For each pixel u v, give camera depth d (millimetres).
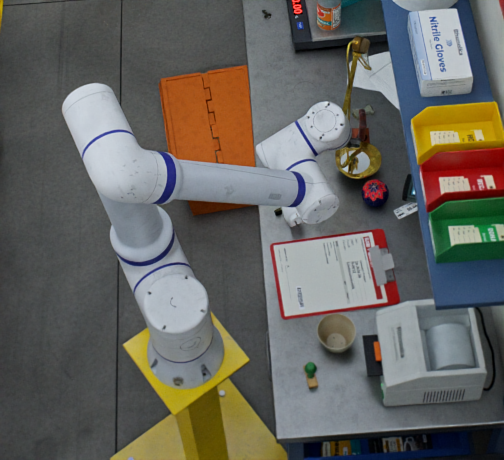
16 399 3913
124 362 3975
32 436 3829
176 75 4760
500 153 2567
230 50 4828
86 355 4000
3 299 4155
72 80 4775
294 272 3156
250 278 4151
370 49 3640
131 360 3979
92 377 3948
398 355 2838
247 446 3754
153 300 2815
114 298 4132
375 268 3144
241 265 4187
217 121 4272
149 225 2780
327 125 2820
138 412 3860
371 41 3639
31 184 4461
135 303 4115
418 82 2757
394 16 2912
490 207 2499
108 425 3838
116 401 3889
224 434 3433
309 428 2883
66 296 4148
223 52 4823
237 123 4261
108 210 2715
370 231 3224
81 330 4061
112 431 3824
